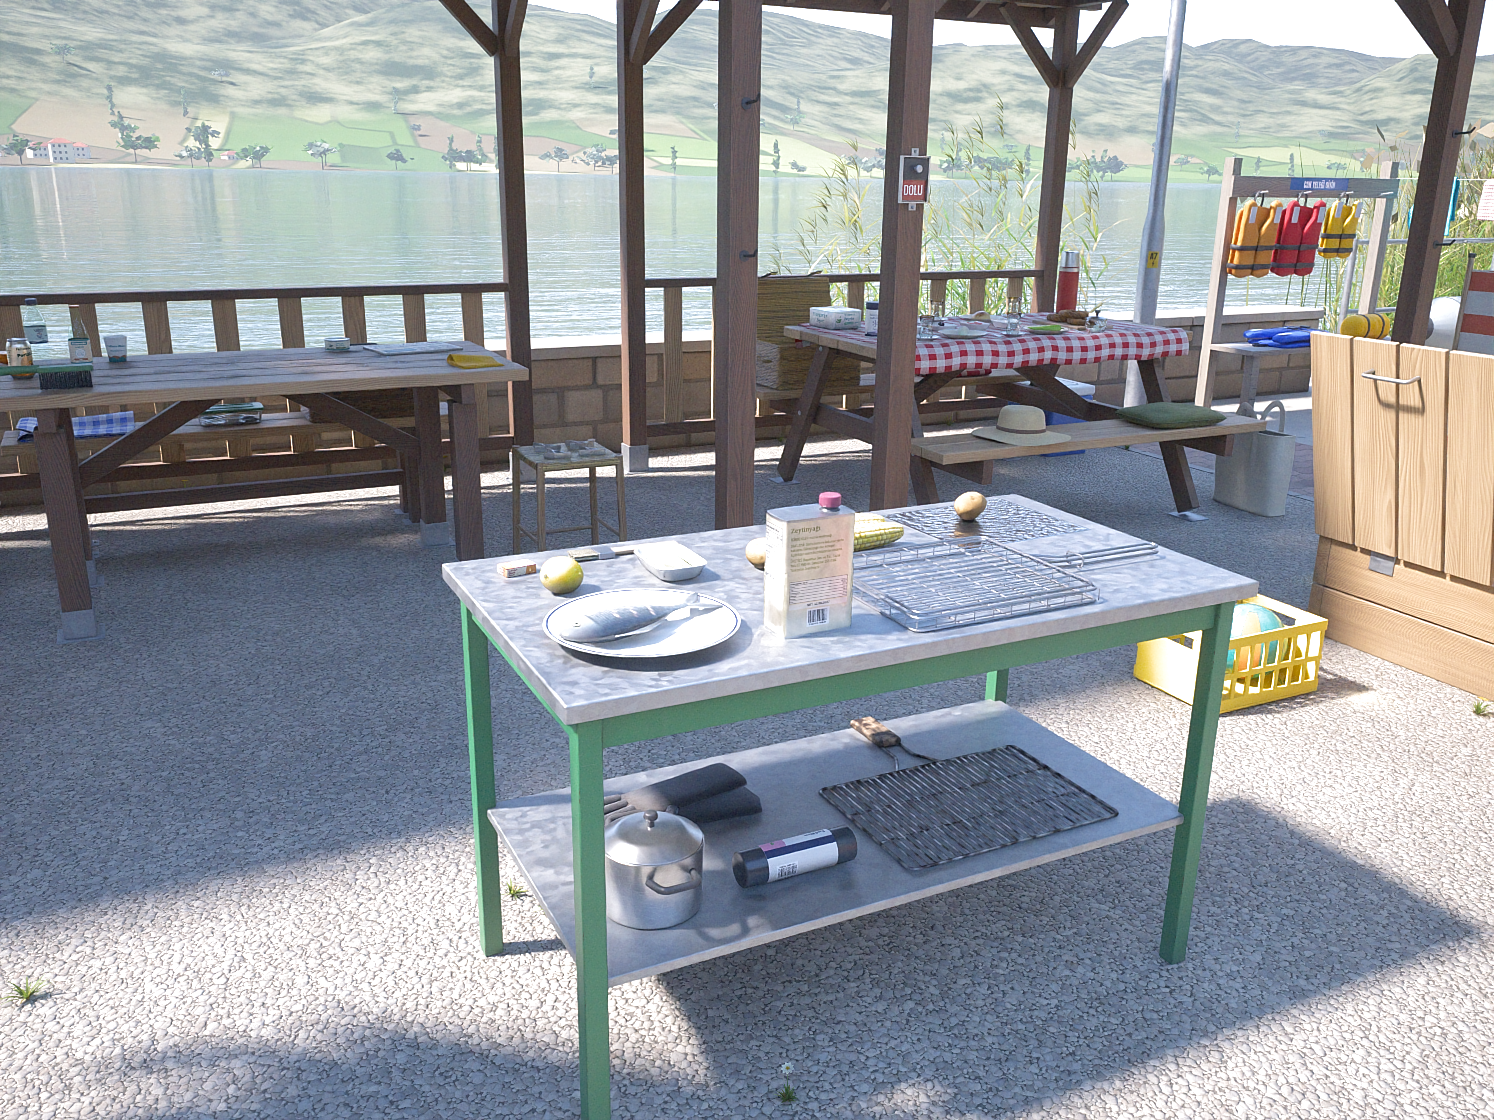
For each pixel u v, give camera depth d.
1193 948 2.312
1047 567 2.027
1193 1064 2.009
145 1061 1.978
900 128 3.574
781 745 2.427
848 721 3.249
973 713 2.585
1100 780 2.306
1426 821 2.786
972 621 1.823
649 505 5.322
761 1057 2.009
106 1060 1.979
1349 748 3.140
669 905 1.820
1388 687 3.523
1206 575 2.068
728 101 3.325
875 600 1.871
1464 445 3.294
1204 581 2.037
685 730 1.652
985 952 2.290
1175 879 2.222
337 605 4.049
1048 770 2.341
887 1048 2.034
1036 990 2.185
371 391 4.754
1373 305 8.002
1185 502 5.249
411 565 4.469
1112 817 2.173
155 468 4.970
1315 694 3.467
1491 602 3.403
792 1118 1.880
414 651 3.674
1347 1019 2.123
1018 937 2.337
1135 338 5.160
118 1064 1.971
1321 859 2.623
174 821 2.702
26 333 3.869
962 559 2.134
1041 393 5.923
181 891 2.443
